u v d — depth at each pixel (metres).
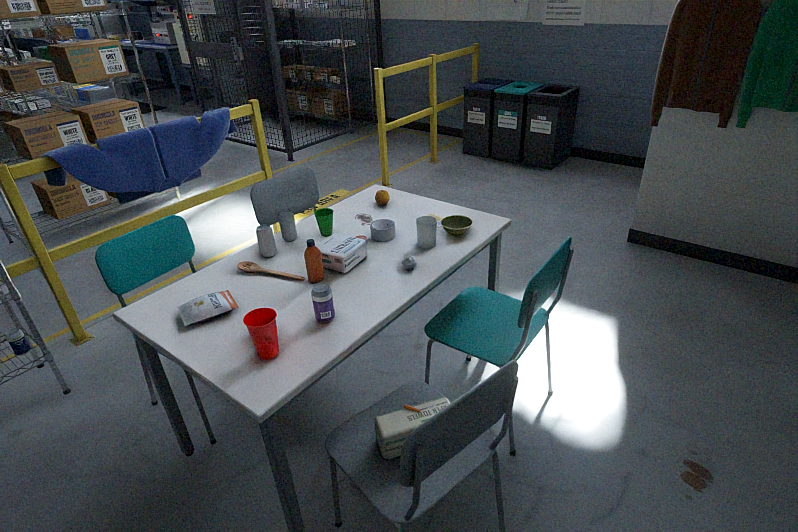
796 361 2.429
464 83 5.476
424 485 1.427
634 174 4.595
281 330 1.600
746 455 1.989
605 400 2.267
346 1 5.963
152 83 9.499
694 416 2.167
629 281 3.087
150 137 2.763
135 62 9.557
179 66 8.707
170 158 2.890
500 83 5.003
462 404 1.198
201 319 1.633
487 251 3.484
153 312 1.717
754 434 2.073
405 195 2.503
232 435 2.185
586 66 4.632
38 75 3.581
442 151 5.397
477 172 4.810
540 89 4.693
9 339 2.262
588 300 2.934
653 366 2.441
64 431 2.245
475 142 5.157
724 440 2.054
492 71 5.218
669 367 2.430
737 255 3.120
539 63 4.885
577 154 5.041
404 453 1.130
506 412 1.390
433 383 2.405
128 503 1.922
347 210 2.376
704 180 3.059
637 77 4.413
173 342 1.570
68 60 3.613
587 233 3.649
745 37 2.564
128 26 3.741
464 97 5.009
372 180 4.746
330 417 2.249
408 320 2.842
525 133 4.775
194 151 2.994
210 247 3.711
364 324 1.608
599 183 4.447
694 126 2.966
